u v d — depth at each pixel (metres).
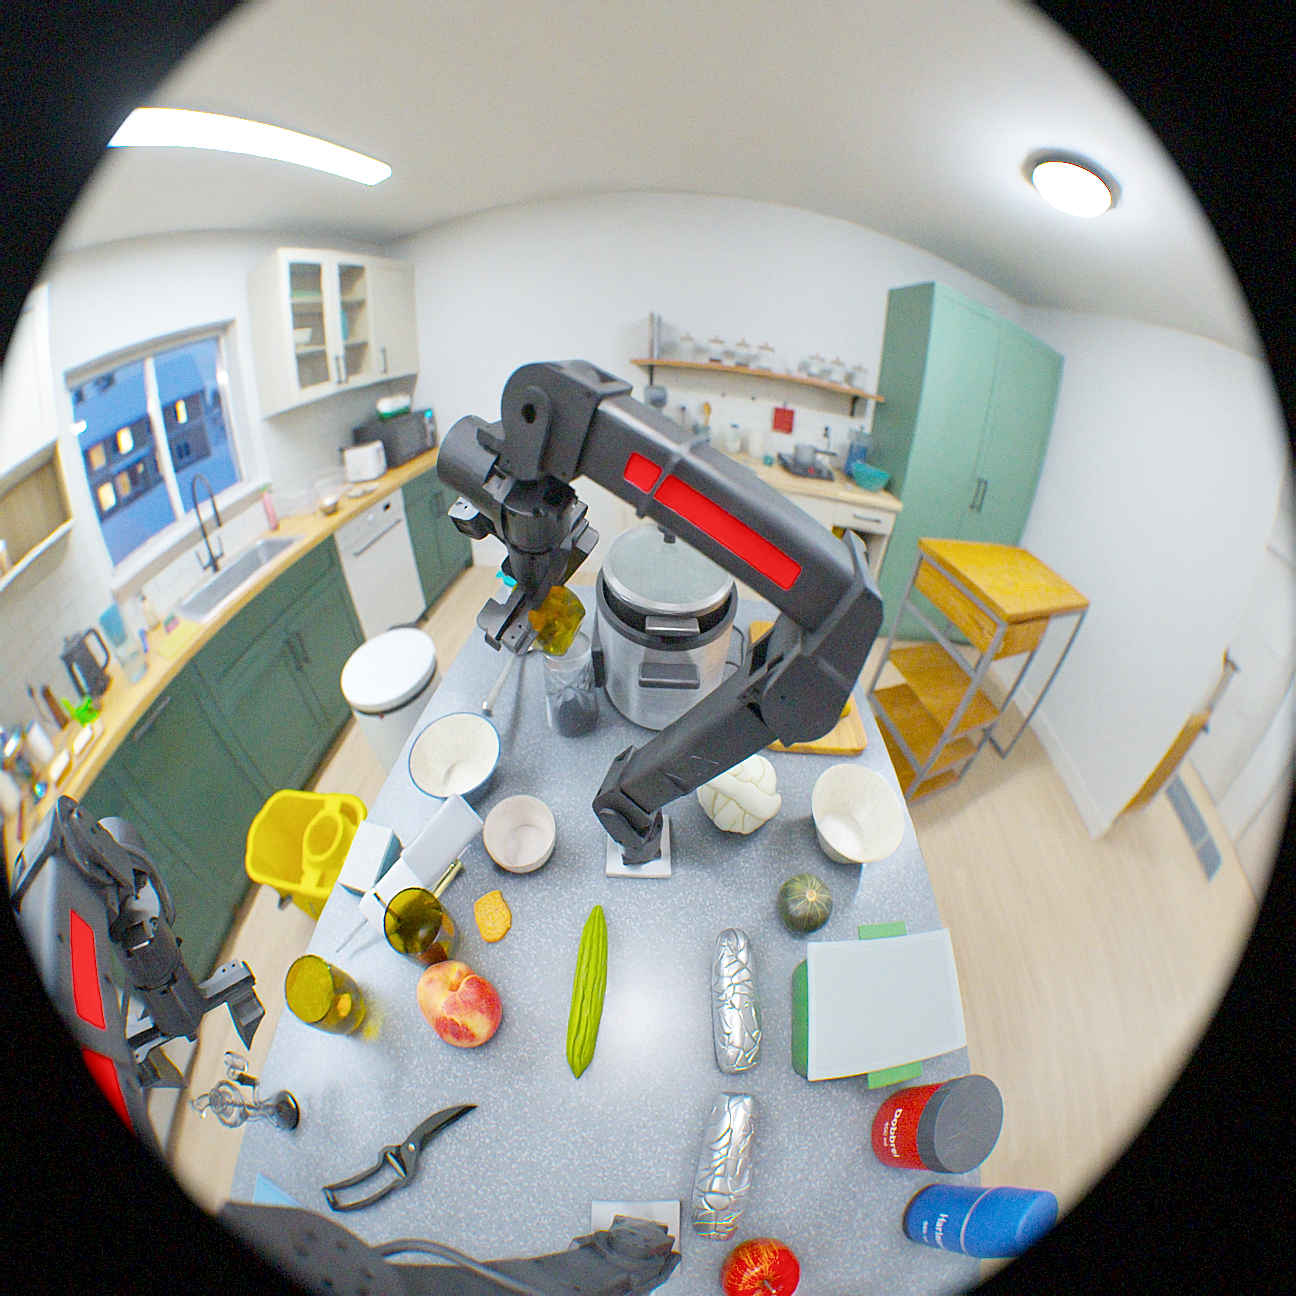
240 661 1.010
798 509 0.242
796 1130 0.212
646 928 0.418
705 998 0.348
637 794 0.394
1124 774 0.909
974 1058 0.579
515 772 0.592
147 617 0.756
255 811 1.028
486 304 2.097
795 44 0.404
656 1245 0.096
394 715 1.032
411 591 2.253
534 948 0.389
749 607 0.980
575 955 0.387
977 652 2.366
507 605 0.361
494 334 2.206
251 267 0.930
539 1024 0.318
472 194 1.475
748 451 2.467
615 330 2.164
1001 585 1.047
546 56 0.530
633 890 0.457
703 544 0.240
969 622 1.104
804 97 0.635
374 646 1.164
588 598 0.991
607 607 0.616
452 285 2.019
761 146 1.030
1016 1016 0.618
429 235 1.812
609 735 0.661
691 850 0.503
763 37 0.410
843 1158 0.172
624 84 0.705
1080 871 0.937
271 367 1.205
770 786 0.493
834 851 0.431
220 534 1.205
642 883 0.465
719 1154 0.188
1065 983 0.598
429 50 0.375
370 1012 0.282
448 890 0.431
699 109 0.834
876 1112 0.204
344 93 0.391
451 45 0.386
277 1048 0.194
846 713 0.645
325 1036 0.237
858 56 0.365
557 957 0.383
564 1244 0.119
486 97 0.681
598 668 0.688
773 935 0.403
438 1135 0.193
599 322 2.143
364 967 0.323
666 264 1.916
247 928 0.821
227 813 0.879
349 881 0.382
